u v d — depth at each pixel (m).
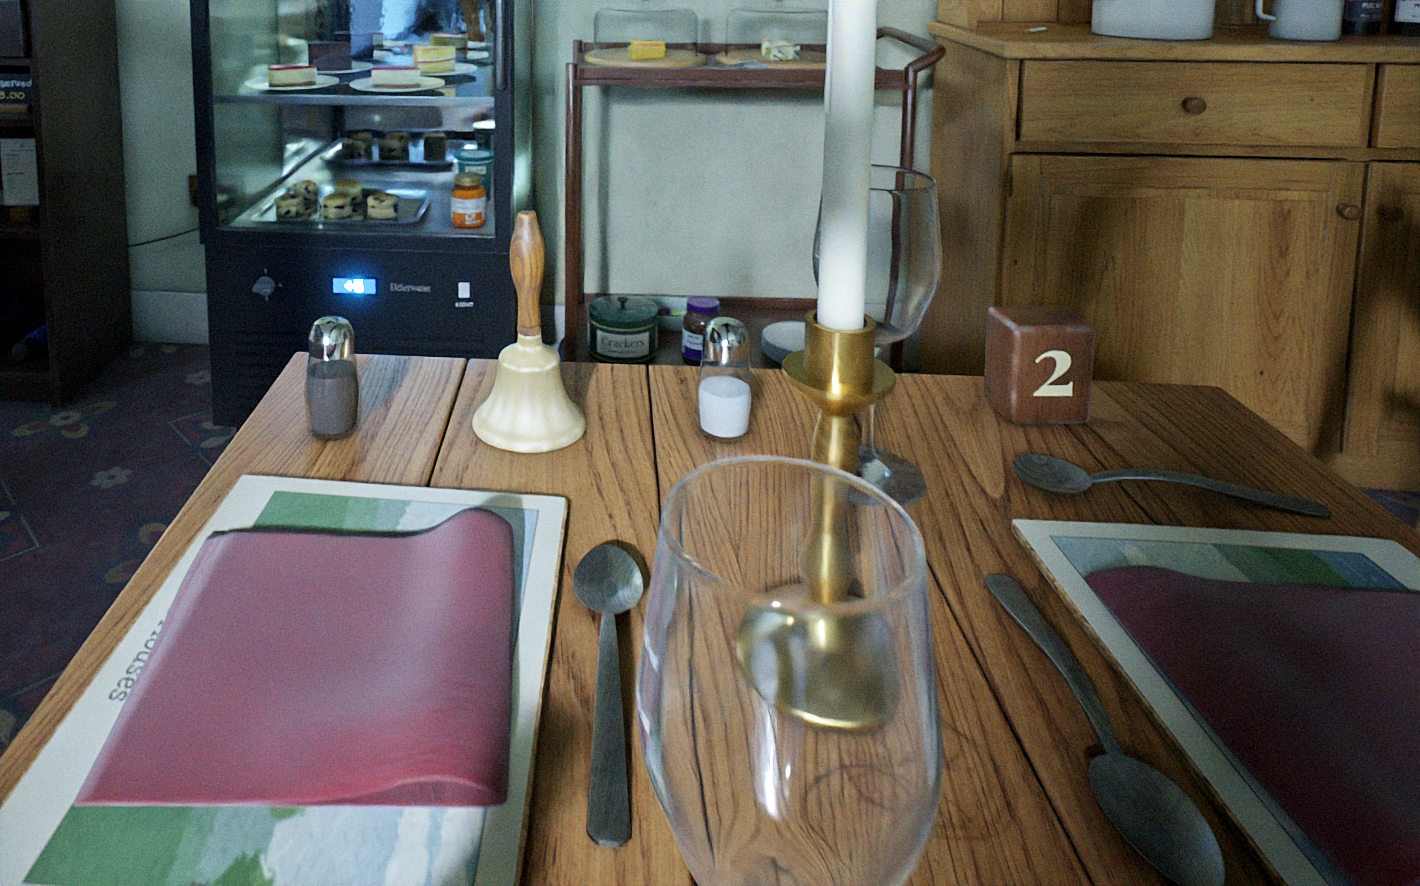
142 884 0.372
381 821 0.396
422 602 0.508
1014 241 1.947
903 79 1.914
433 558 0.541
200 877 0.374
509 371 0.699
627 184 2.486
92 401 2.313
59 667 1.484
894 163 2.420
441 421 0.726
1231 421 0.725
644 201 2.488
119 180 2.551
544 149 2.494
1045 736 0.445
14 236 2.242
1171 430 0.711
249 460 0.672
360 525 0.590
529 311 0.702
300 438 0.702
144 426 2.197
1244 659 0.464
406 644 0.478
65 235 2.294
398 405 0.751
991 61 2.005
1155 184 1.909
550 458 0.675
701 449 0.686
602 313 2.127
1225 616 0.492
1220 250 1.914
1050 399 0.714
